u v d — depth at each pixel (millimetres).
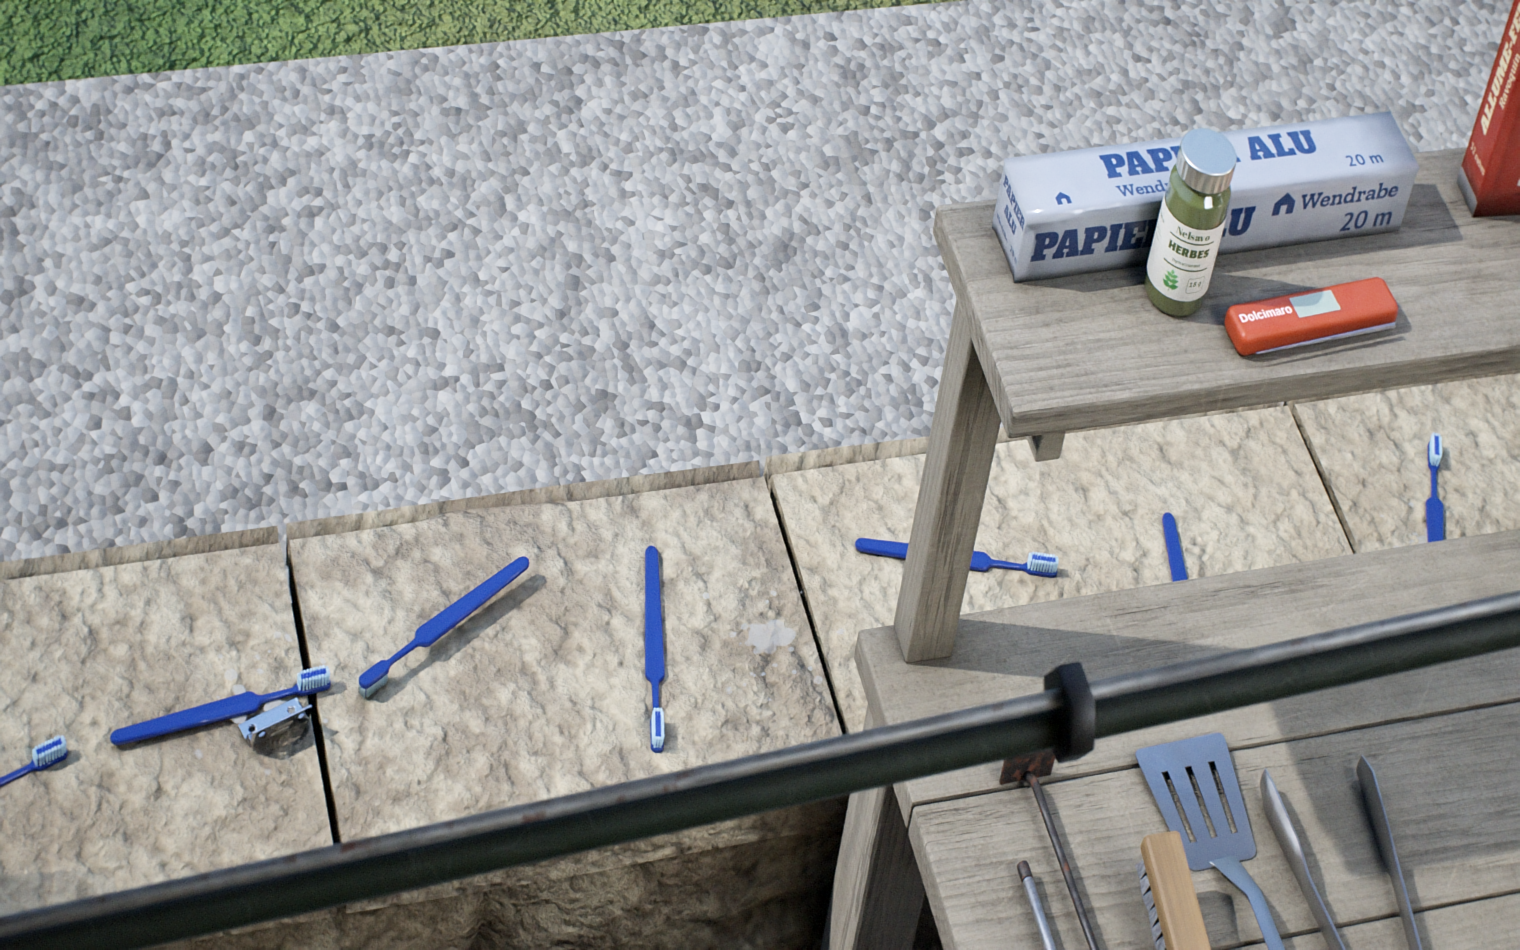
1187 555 2664
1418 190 2135
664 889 2488
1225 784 2257
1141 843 2156
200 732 2391
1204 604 2373
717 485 2634
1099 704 617
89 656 2421
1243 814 2245
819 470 2662
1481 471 2783
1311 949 2183
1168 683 618
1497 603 637
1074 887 2164
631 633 2517
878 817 2360
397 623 2485
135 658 2427
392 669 2455
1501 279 2090
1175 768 2258
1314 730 2311
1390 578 2420
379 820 2363
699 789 596
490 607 2510
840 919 2481
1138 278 2036
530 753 2424
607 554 2566
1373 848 2248
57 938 563
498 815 582
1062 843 2208
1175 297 2004
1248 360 2003
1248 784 2268
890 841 2382
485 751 2418
